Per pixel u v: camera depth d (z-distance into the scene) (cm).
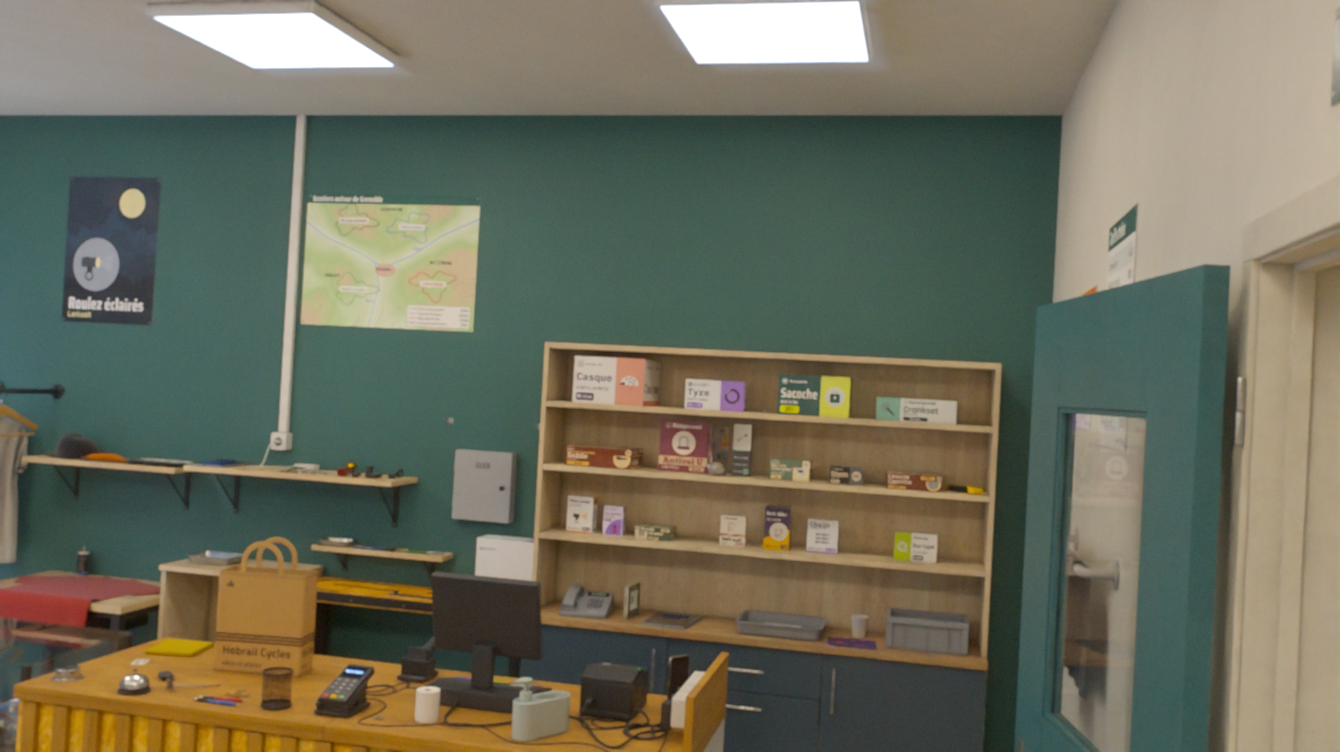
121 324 541.7
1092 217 349.3
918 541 440.8
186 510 531.6
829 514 464.6
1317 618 165.1
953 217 457.2
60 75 473.0
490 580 317.6
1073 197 399.7
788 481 445.4
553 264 494.3
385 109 502.5
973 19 342.1
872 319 463.4
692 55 379.7
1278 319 167.1
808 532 451.8
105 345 543.4
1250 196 175.8
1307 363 165.0
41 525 549.0
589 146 491.9
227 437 527.7
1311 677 165.1
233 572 341.8
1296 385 165.3
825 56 373.4
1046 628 238.8
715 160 479.4
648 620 452.5
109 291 543.2
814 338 468.4
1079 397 225.0
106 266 543.9
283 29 376.3
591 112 487.0
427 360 506.4
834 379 445.4
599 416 487.3
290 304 519.4
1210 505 169.1
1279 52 164.6
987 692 450.1
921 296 459.3
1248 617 167.1
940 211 458.4
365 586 497.1
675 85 435.8
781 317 471.7
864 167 465.5
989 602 450.7
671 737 300.9
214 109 521.2
